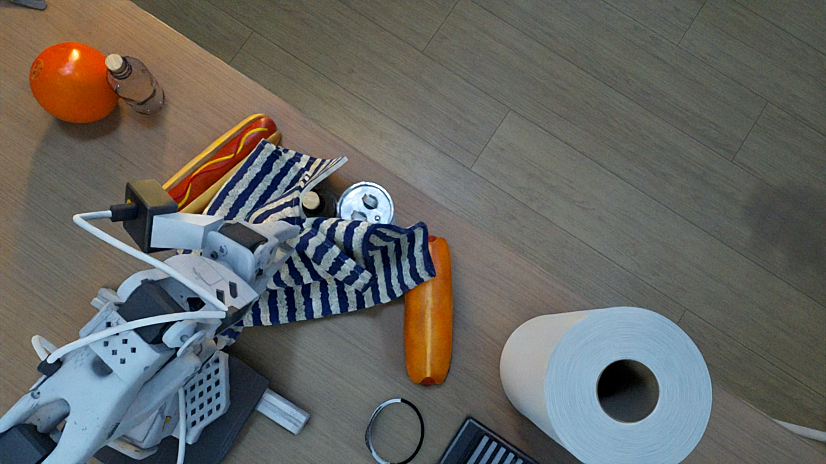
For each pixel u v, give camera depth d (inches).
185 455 24.11
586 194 62.85
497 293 26.06
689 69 64.72
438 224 26.45
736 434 25.32
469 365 25.65
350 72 64.51
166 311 17.00
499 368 25.64
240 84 27.27
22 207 26.48
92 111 25.16
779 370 60.53
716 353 60.73
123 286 17.13
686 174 63.18
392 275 25.24
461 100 64.15
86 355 17.17
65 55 24.25
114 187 26.61
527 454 24.87
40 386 17.11
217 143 25.67
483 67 64.65
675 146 63.57
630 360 17.30
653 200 62.79
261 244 19.55
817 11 65.66
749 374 60.47
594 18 65.44
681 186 63.00
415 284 24.60
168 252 26.24
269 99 27.18
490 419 25.36
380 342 25.76
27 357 25.62
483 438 23.96
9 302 25.92
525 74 64.56
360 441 25.22
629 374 18.83
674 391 16.67
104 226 26.38
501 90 64.31
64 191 26.58
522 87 64.37
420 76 64.48
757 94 64.38
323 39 64.99
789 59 64.91
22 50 27.44
